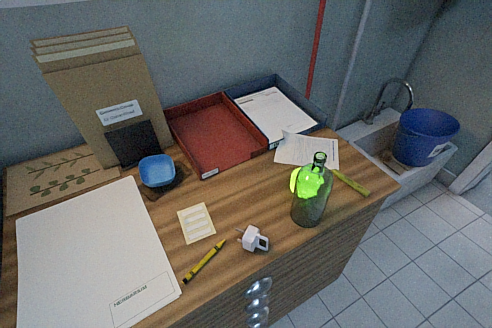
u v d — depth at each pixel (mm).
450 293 1449
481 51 1471
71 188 844
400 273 1509
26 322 613
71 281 662
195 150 944
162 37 897
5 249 725
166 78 989
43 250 715
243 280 660
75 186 848
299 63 1272
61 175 879
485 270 1529
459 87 1605
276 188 834
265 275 751
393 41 1528
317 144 960
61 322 608
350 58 1325
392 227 1690
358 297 1429
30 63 782
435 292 1450
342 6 1194
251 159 918
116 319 606
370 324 1352
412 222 1712
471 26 1469
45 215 783
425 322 1364
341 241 939
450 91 1650
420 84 1775
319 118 1025
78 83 718
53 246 721
